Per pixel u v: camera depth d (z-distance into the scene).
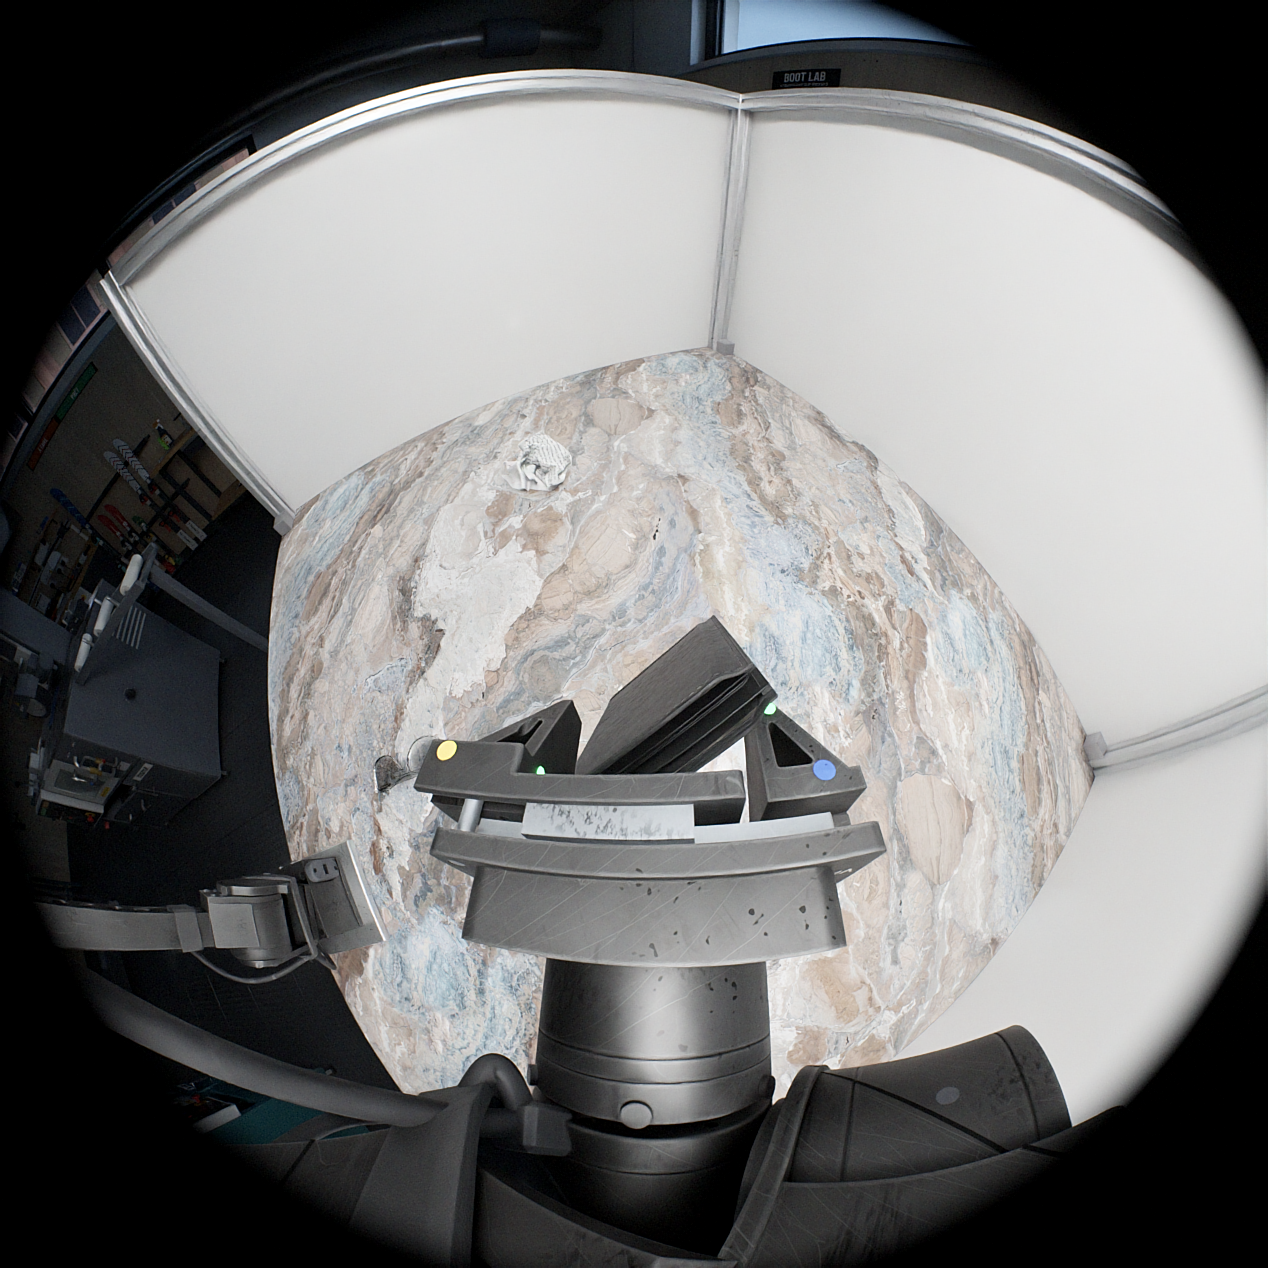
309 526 0.575
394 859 0.329
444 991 0.259
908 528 0.549
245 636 0.899
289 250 0.197
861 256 0.372
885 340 0.460
